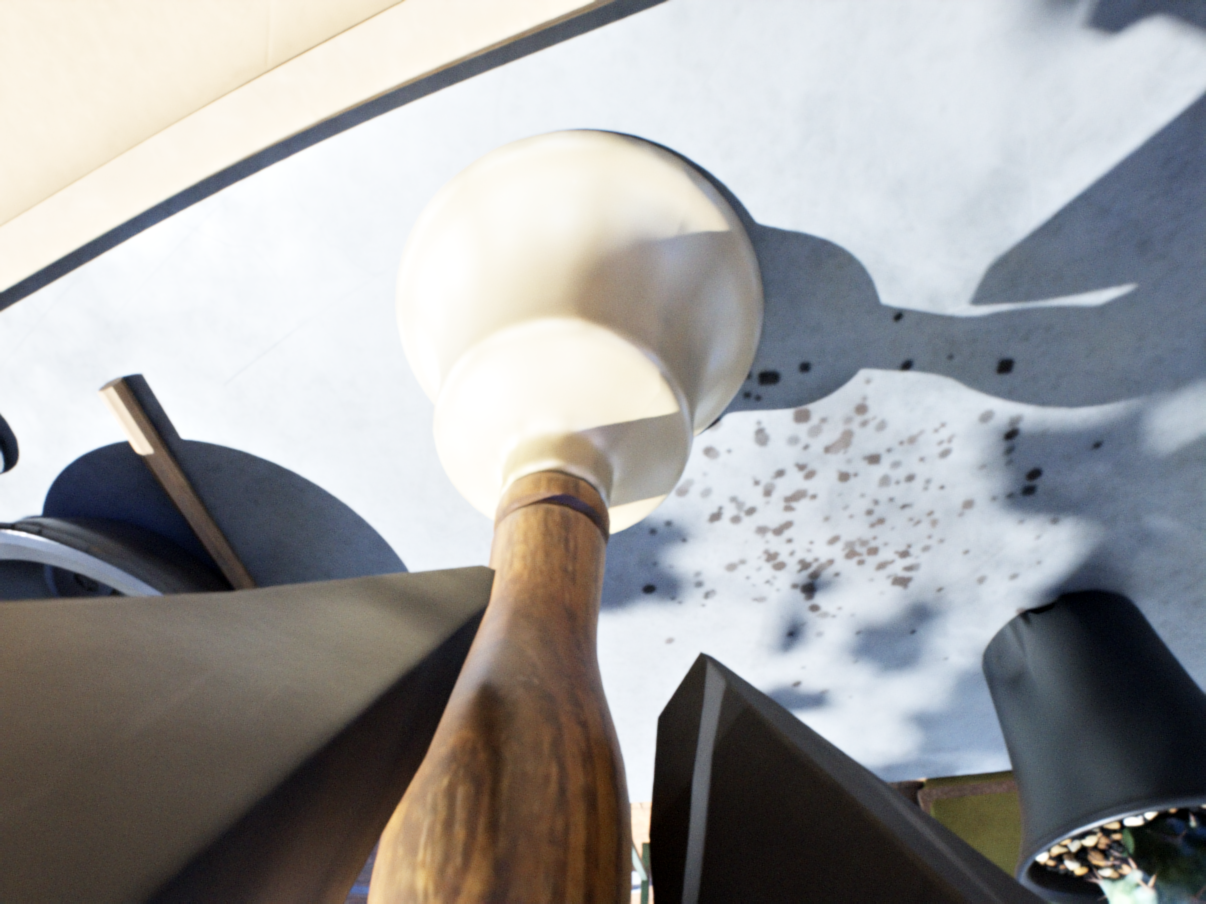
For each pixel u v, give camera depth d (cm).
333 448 18.4
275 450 18.6
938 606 20.2
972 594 19.6
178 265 14.5
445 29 9.4
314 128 12.1
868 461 16.7
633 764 29.2
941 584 19.5
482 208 12.1
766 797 5.0
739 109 11.2
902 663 22.5
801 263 13.2
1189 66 10.1
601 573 9.2
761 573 20.2
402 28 9.5
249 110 10.5
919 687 23.3
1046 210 11.6
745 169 12.0
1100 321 13.0
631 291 10.8
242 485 19.7
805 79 10.7
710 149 11.8
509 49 10.8
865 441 16.3
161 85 10.2
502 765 6.2
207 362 16.5
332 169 12.7
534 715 6.7
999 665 20.2
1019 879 17.4
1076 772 16.0
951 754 26.3
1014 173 11.3
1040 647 18.7
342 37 9.6
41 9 9.7
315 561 21.9
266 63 9.9
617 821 6.4
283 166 12.7
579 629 8.1
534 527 9.0
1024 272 12.5
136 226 13.8
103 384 17.2
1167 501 16.1
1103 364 13.7
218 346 16.2
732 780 5.5
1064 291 12.7
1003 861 164.2
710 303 12.5
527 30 9.6
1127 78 10.2
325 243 14.0
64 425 18.4
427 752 6.3
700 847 5.7
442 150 12.3
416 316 14.1
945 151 11.2
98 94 10.4
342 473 19.0
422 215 13.1
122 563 17.0
